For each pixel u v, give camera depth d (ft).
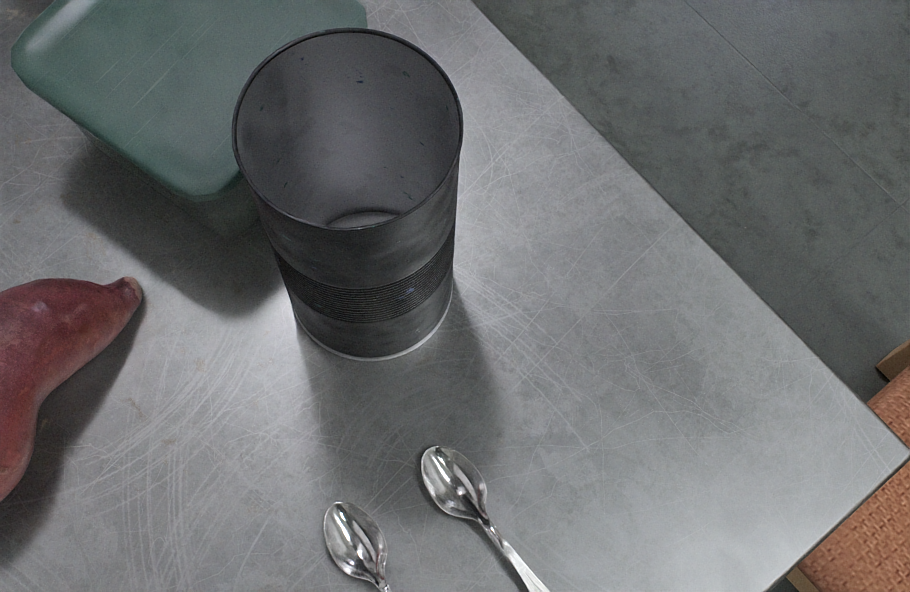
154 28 1.927
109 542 1.931
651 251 2.156
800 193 4.987
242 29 1.931
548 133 2.242
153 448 1.991
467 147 2.225
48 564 1.915
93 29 1.922
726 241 4.893
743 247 4.885
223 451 1.993
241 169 1.465
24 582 1.903
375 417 2.023
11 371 1.789
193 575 1.915
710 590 1.931
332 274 1.617
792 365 2.081
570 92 5.139
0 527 1.935
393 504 1.968
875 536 2.866
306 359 2.059
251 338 2.070
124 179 2.179
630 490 1.989
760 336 2.100
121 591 1.902
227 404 2.024
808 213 4.953
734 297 2.127
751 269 4.848
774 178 5.010
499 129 2.242
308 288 1.737
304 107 1.705
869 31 5.305
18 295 1.858
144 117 1.864
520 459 2.003
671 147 5.051
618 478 1.996
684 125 5.094
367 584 1.918
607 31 5.263
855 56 5.253
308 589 1.912
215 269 2.117
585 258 2.147
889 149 5.080
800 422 2.043
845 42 5.279
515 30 5.250
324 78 1.656
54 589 1.900
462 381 2.052
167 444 1.995
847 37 5.289
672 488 1.992
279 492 1.970
